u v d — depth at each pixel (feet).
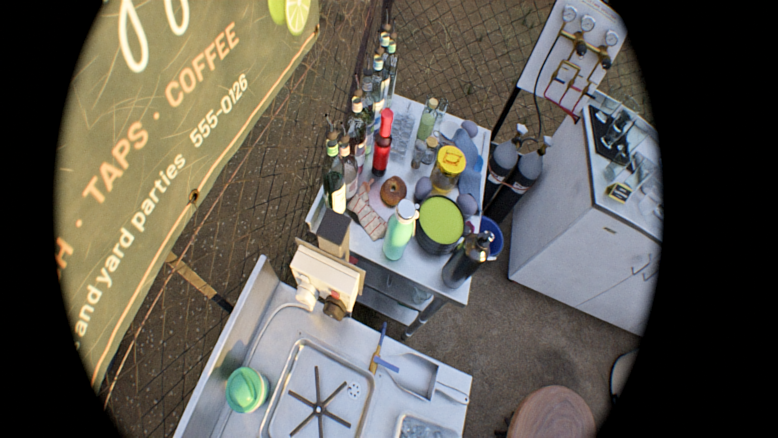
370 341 2.535
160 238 1.323
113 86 0.876
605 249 3.708
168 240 1.385
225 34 1.328
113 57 0.844
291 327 2.556
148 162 1.140
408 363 2.445
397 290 4.094
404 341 5.184
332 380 2.345
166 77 1.096
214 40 1.269
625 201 3.222
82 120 0.779
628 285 3.977
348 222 1.682
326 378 2.350
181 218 1.445
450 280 2.632
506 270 5.920
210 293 2.108
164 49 1.041
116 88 0.893
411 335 4.734
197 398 1.768
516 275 5.183
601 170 3.486
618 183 3.162
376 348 2.509
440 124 3.761
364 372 2.296
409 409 2.288
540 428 3.298
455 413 2.280
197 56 1.210
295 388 2.299
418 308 3.988
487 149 3.600
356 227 2.988
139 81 0.985
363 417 2.170
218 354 1.915
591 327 5.363
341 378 2.356
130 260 1.160
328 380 2.343
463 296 2.698
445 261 2.858
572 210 3.802
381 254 2.860
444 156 3.019
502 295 5.660
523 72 4.197
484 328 5.341
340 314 1.880
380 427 2.217
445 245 2.700
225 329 1.995
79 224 0.864
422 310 3.977
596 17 3.118
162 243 1.345
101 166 0.912
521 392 4.800
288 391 2.138
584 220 3.536
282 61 1.923
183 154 1.338
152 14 0.934
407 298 4.047
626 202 3.261
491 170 5.350
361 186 3.107
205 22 1.180
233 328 2.037
